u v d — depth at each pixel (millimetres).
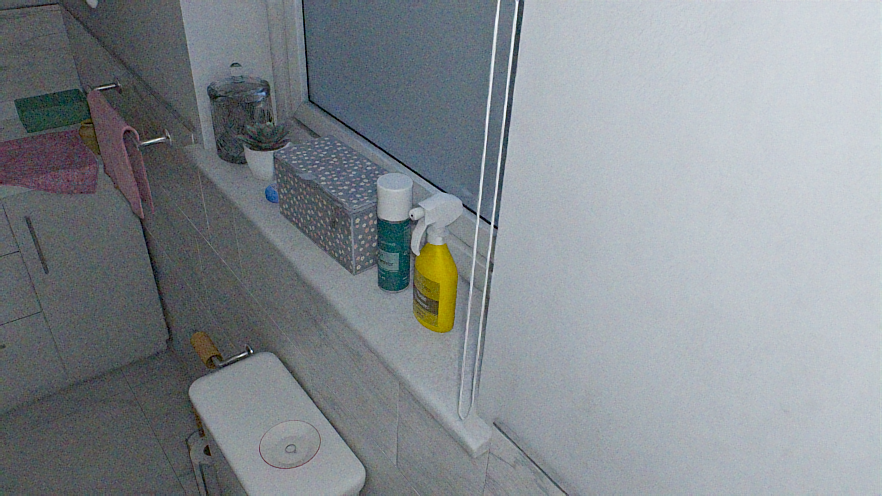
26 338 2118
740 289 482
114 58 1769
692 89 461
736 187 458
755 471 524
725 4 423
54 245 2031
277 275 1270
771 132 426
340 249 1081
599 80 522
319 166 1110
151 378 2429
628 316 580
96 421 2255
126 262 2208
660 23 464
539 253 648
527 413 756
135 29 1549
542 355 698
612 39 500
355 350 1079
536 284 667
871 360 422
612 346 608
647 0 466
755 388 499
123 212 2118
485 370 798
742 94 433
